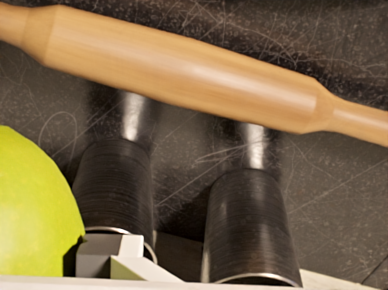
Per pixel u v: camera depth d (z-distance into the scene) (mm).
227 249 436
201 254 550
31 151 165
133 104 454
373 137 429
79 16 381
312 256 565
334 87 442
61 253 159
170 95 395
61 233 160
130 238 166
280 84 403
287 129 417
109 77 388
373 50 422
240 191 474
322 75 435
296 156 485
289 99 404
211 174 499
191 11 404
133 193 437
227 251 435
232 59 400
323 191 510
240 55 408
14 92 447
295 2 399
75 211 170
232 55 403
